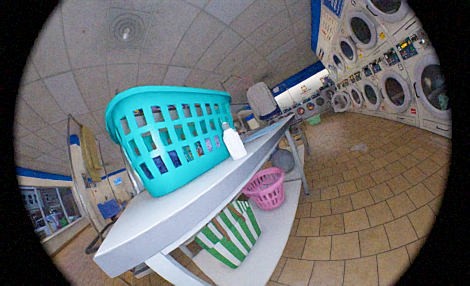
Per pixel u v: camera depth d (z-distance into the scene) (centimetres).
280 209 70.8
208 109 97.6
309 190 96.9
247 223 50.0
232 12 101.5
